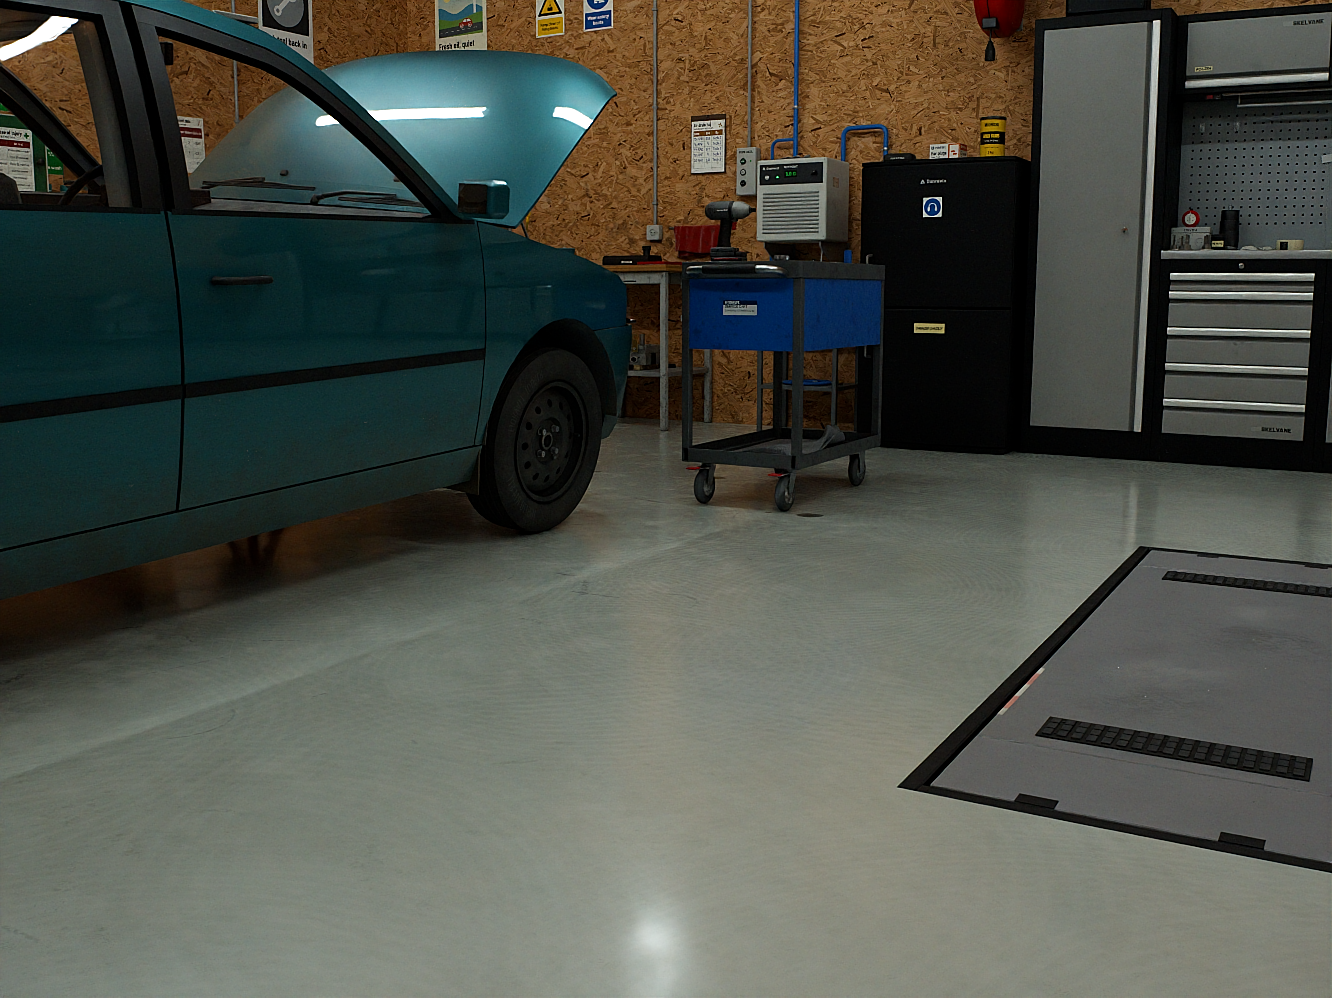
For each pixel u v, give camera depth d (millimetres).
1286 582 3228
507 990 1337
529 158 3710
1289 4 5437
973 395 5783
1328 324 5136
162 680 2410
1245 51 5310
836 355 6417
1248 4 5523
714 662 2544
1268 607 2970
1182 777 1924
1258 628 2783
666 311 6680
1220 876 1590
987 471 5260
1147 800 1838
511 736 2117
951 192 5697
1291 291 5192
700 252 7051
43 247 2290
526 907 1522
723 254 4308
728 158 6959
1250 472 5238
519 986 1345
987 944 1430
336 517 4179
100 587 3173
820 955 1410
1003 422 5757
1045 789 1885
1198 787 1884
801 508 4357
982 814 1794
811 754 2034
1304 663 2514
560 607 2988
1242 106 5415
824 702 2294
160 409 2555
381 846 1689
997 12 5693
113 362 2436
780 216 6433
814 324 4237
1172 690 2350
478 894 1555
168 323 2538
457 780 1923
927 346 5854
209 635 2732
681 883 1586
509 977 1363
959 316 5760
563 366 3838
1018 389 5899
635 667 2510
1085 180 5561
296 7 7178
